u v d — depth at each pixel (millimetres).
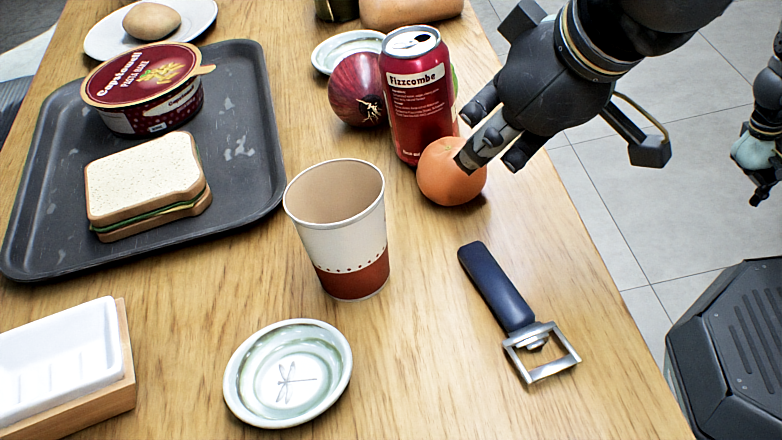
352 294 628
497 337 582
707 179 2101
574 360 541
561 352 561
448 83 705
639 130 543
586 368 547
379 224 598
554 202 684
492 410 534
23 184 819
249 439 552
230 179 792
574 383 539
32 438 563
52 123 932
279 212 743
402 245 677
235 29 1067
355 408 556
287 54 985
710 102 2358
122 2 1213
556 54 506
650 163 540
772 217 1953
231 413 572
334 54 940
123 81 882
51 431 566
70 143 904
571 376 544
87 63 1068
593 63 488
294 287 661
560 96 512
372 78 775
